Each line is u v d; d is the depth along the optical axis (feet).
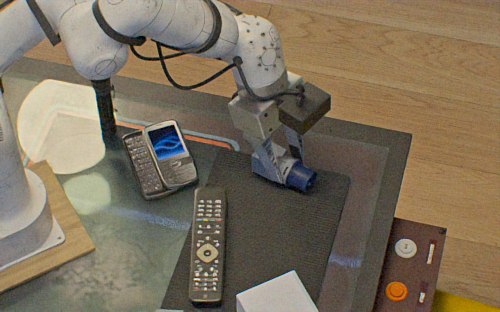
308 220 6.005
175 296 5.754
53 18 5.274
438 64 9.400
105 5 5.006
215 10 5.210
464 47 9.502
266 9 9.774
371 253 5.917
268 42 5.486
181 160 6.177
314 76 9.342
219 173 6.185
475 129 9.012
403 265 6.083
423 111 9.121
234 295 5.754
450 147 8.914
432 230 6.207
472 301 6.458
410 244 6.129
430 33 9.596
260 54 5.483
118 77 6.615
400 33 9.599
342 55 9.467
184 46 5.234
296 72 9.368
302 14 9.736
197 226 5.909
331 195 6.094
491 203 8.610
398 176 6.193
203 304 5.726
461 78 9.312
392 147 6.305
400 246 6.122
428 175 8.764
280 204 6.065
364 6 9.780
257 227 5.984
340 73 9.356
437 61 9.418
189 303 5.730
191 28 5.156
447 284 8.215
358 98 9.205
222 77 9.347
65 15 5.172
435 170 8.790
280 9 9.772
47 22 5.303
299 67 9.398
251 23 5.498
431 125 9.040
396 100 9.189
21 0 5.337
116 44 5.069
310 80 9.318
